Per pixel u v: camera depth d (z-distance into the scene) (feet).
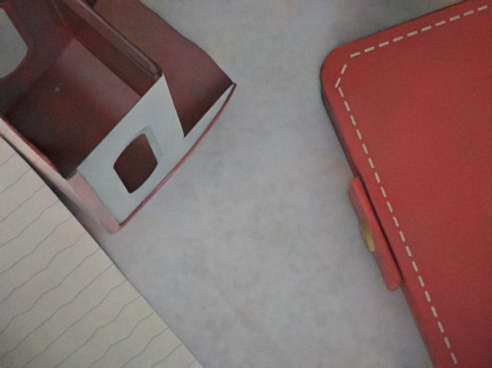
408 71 1.494
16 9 1.378
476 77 1.493
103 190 1.344
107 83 1.559
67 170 1.535
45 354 1.475
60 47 1.556
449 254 1.436
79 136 1.547
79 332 1.483
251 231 1.520
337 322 1.493
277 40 1.585
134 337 1.482
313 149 1.548
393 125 1.476
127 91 1.554
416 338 1.489
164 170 1.499
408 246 1.438
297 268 1.509
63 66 1.568
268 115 1.559
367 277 1.507
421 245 1.439
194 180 1.536
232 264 1.509
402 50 1.501
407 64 1.496
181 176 1.537
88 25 1.348
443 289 1.426
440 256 1.436
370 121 1.477
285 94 1.566
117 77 1.556
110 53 1.392
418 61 1.497
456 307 1.421
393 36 1.505
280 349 1.483
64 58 1.570
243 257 1.511
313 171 1.541
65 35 1.542
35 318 1.486
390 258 1.434
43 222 1.501
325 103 1.531
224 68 1.574
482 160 1.466
